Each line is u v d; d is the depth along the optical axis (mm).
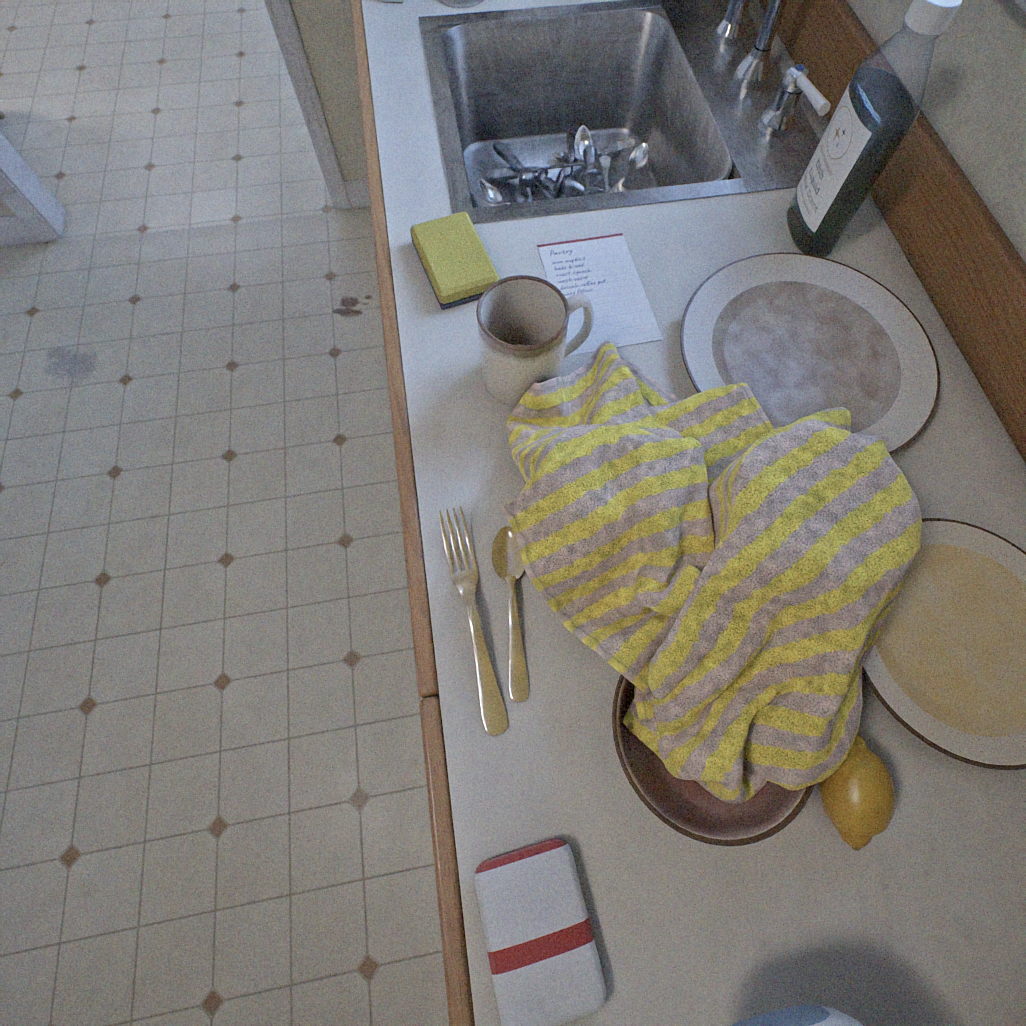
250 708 1314
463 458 551
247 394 1645
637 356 602
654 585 414
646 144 956
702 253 661
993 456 562
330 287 1805
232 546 1466
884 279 650
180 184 1973
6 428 1589
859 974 398
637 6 849
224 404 1631
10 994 1105
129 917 1156
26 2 2372
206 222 1906
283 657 1360
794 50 798
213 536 1475
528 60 881
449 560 508
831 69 733
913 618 491
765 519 365
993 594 500
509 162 920
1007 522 534
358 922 1158
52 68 2207
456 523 512
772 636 388
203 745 1282
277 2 1405
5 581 1421
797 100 707
